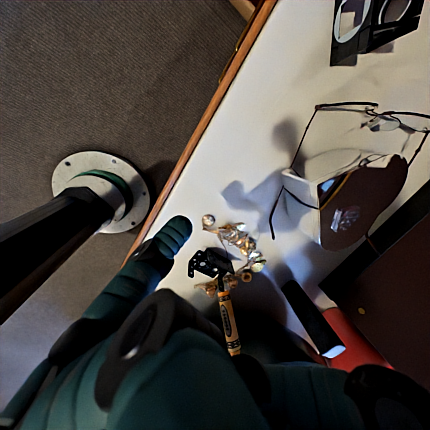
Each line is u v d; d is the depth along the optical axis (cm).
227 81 13.3
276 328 23.4
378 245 23.3
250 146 15.9
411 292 19.0
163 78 74.1
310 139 16.7
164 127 82.3
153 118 79.8
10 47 62.1
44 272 49.5
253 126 15.2
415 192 22.6
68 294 114.7
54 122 73.7
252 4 64.0
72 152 79.8
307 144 16.8
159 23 66.5
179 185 16.2
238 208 18.6
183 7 65.8
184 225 8.4
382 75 15.3
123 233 102.6
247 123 15.0
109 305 5.3
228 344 18.2
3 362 131.2
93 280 113.5
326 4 12.4
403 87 16.1
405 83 16.0
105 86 71.7
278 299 27.5
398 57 14.9
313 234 16.2
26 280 44.9
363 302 22.0
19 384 146.2
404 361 17.2
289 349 20.2
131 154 84.7
